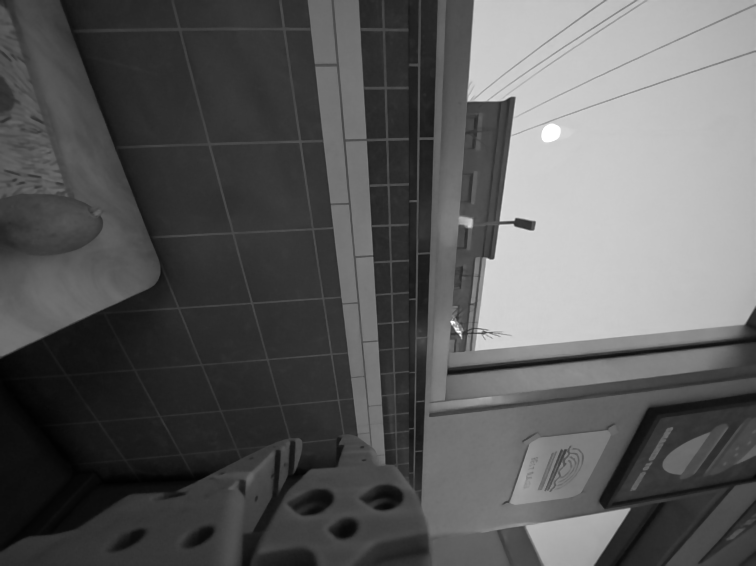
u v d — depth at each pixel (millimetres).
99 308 237
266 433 447
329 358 397
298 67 255
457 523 637
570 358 559
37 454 372
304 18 241
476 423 494
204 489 57
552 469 580
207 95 256
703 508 776
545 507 650
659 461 596
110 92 247
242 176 288
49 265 200
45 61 203
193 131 267
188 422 420
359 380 420
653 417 521
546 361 555
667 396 523
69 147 219
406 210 321
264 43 245
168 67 244
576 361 558
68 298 212
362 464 68
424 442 500
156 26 232
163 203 290
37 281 192
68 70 220
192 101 257
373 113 277
